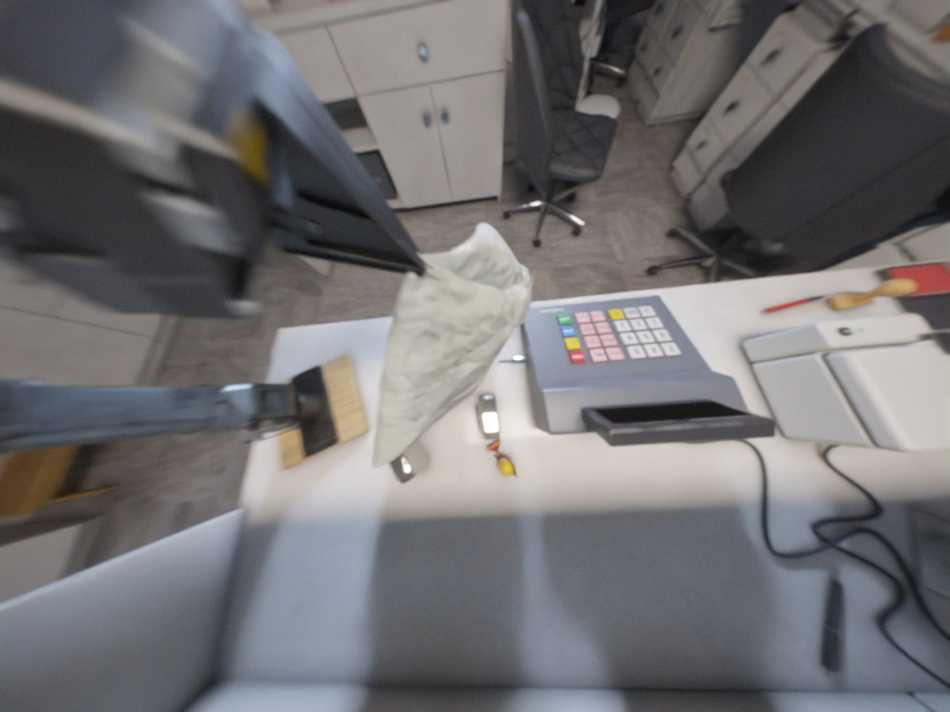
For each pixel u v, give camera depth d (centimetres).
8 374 95.7
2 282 96.2
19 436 17.3
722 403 29.0
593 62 179.8
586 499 37.9
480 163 130.8
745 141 107.1
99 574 26.5
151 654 29.8
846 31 81.8
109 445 130.3
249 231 5.5
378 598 36.4
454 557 37.2
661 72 148.5
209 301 7.5
